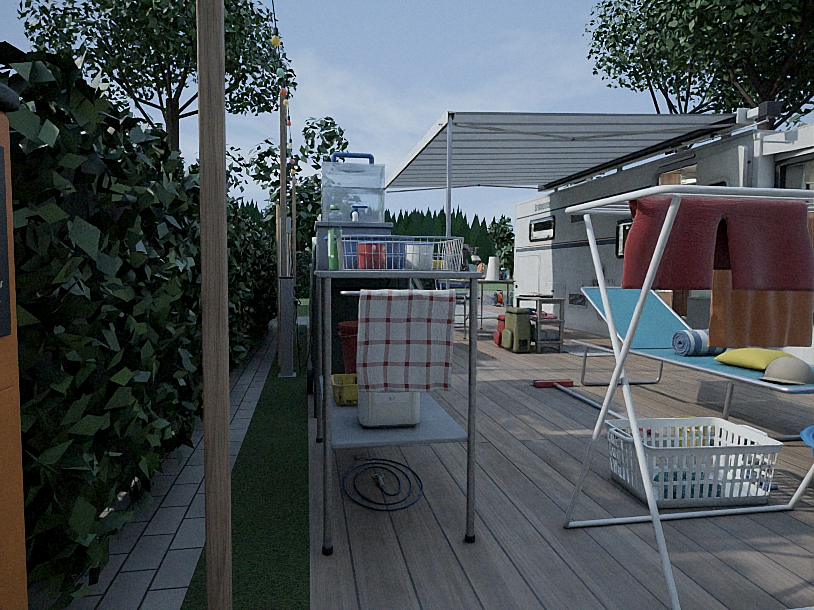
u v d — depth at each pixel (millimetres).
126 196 1470
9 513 819
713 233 1329
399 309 1456
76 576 1419
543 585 1392
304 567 1469
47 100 995
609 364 4748
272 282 6947
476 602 1319
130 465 1329
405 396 1674
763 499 1882
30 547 1015
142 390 1506
